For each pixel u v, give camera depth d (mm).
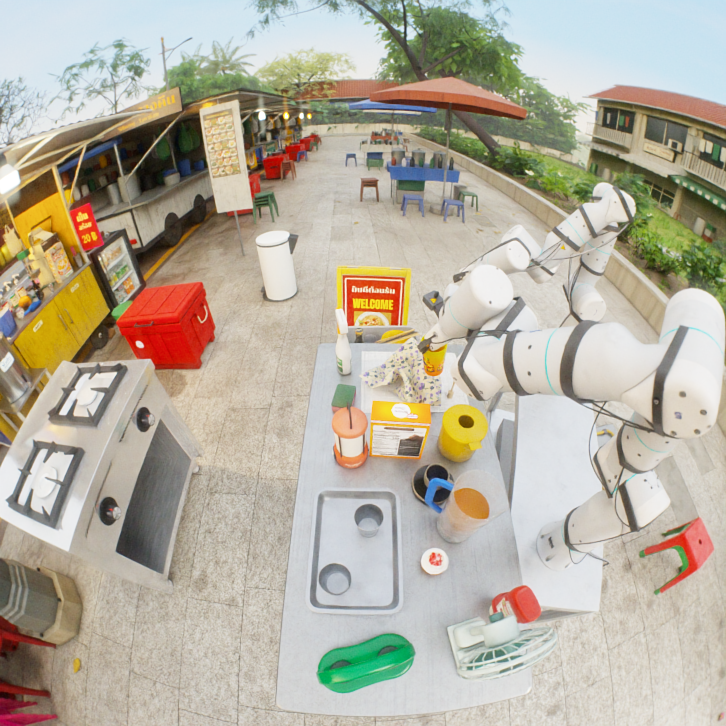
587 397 354
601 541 489
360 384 1099
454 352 1204
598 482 848
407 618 586
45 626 729
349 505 797
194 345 2148
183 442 1468
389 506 791
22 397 1288
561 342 372
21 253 1507
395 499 782
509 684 435
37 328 1621
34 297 1770
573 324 1012
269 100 3715
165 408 1289
